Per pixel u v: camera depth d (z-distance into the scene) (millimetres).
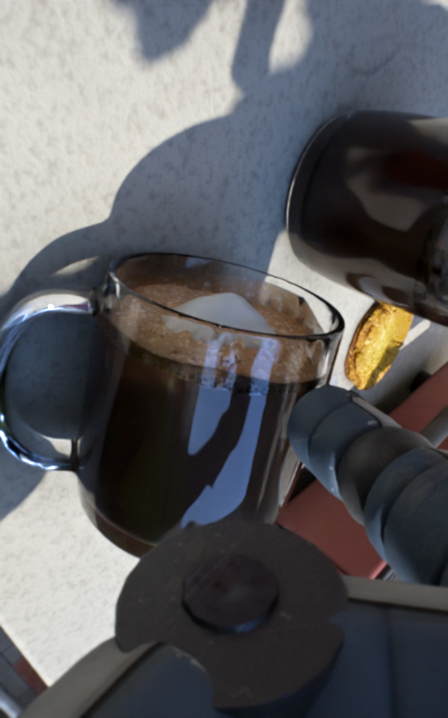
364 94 244
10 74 133
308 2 194
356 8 214
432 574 59
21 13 128
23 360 176
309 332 191
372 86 246
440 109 303
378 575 327
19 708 369
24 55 133
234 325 161
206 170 196
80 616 272
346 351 361
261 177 219
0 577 215
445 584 57
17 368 175
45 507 216
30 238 158
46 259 165
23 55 133
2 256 154
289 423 101
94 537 249
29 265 162
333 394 97
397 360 445
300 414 97
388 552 68
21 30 130
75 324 185
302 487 420
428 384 463
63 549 237
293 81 207
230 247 225
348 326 345
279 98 206
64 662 281
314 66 212
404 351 448
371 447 78
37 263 163
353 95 239
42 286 168
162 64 163
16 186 148
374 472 76
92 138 157
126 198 176
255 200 223
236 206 216
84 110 152
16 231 154
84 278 179
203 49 171
